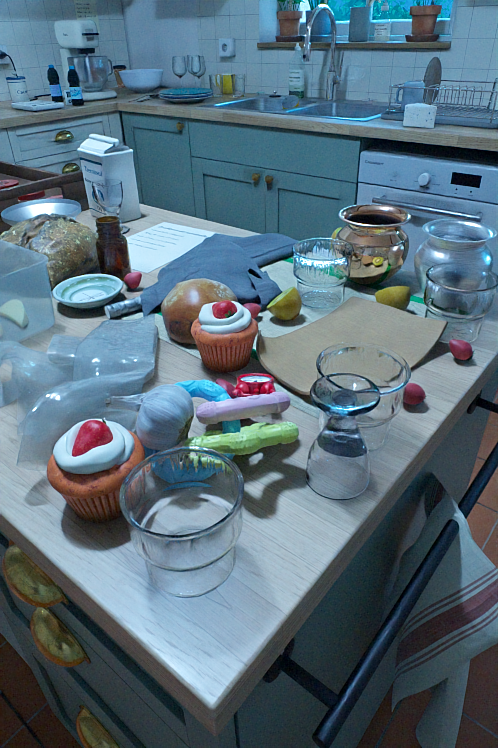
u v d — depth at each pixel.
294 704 0.518
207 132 2.374
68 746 1.076
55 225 0.779
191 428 0.512
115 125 2.695
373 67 2.365
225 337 0.555
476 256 0.651
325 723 0.378
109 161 0.974
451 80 2.052
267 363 0.578
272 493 0.439
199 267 0.800
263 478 0.454
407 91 1.924
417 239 1.971
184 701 0.330
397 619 0.442
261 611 0.351
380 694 0.987
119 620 0.349
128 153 0.991
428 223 0.694
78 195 1.098
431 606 0.546
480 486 0.566
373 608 0.660
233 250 0.822
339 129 1.947
